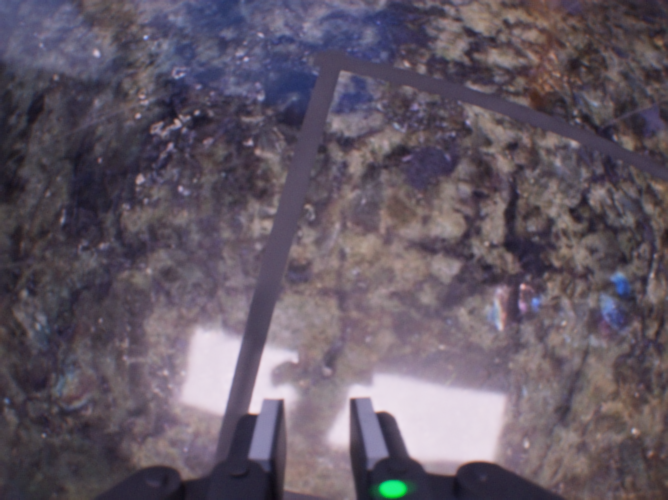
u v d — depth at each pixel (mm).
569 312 281
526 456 256
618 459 255
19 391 251
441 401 265
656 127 323
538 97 320
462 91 317
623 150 314
